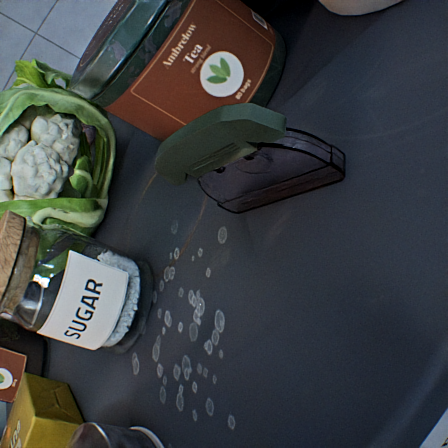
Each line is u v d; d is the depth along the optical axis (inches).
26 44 20.18
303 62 8.93
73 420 9.19
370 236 5.70
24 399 9.39
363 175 6.29
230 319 7.13
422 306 4.63
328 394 5.01
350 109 7.14
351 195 6.30
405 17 7.00
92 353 10.72
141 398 8.05
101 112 13.97
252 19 9.01
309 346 5.63
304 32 9.48
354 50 7.75
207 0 8.04
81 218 11.68
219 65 8.35
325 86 7.96
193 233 9.28
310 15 9.63
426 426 4.54
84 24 21.61
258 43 8.87
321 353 5.42
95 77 7.86
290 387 5.52
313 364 5.43
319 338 5.57
